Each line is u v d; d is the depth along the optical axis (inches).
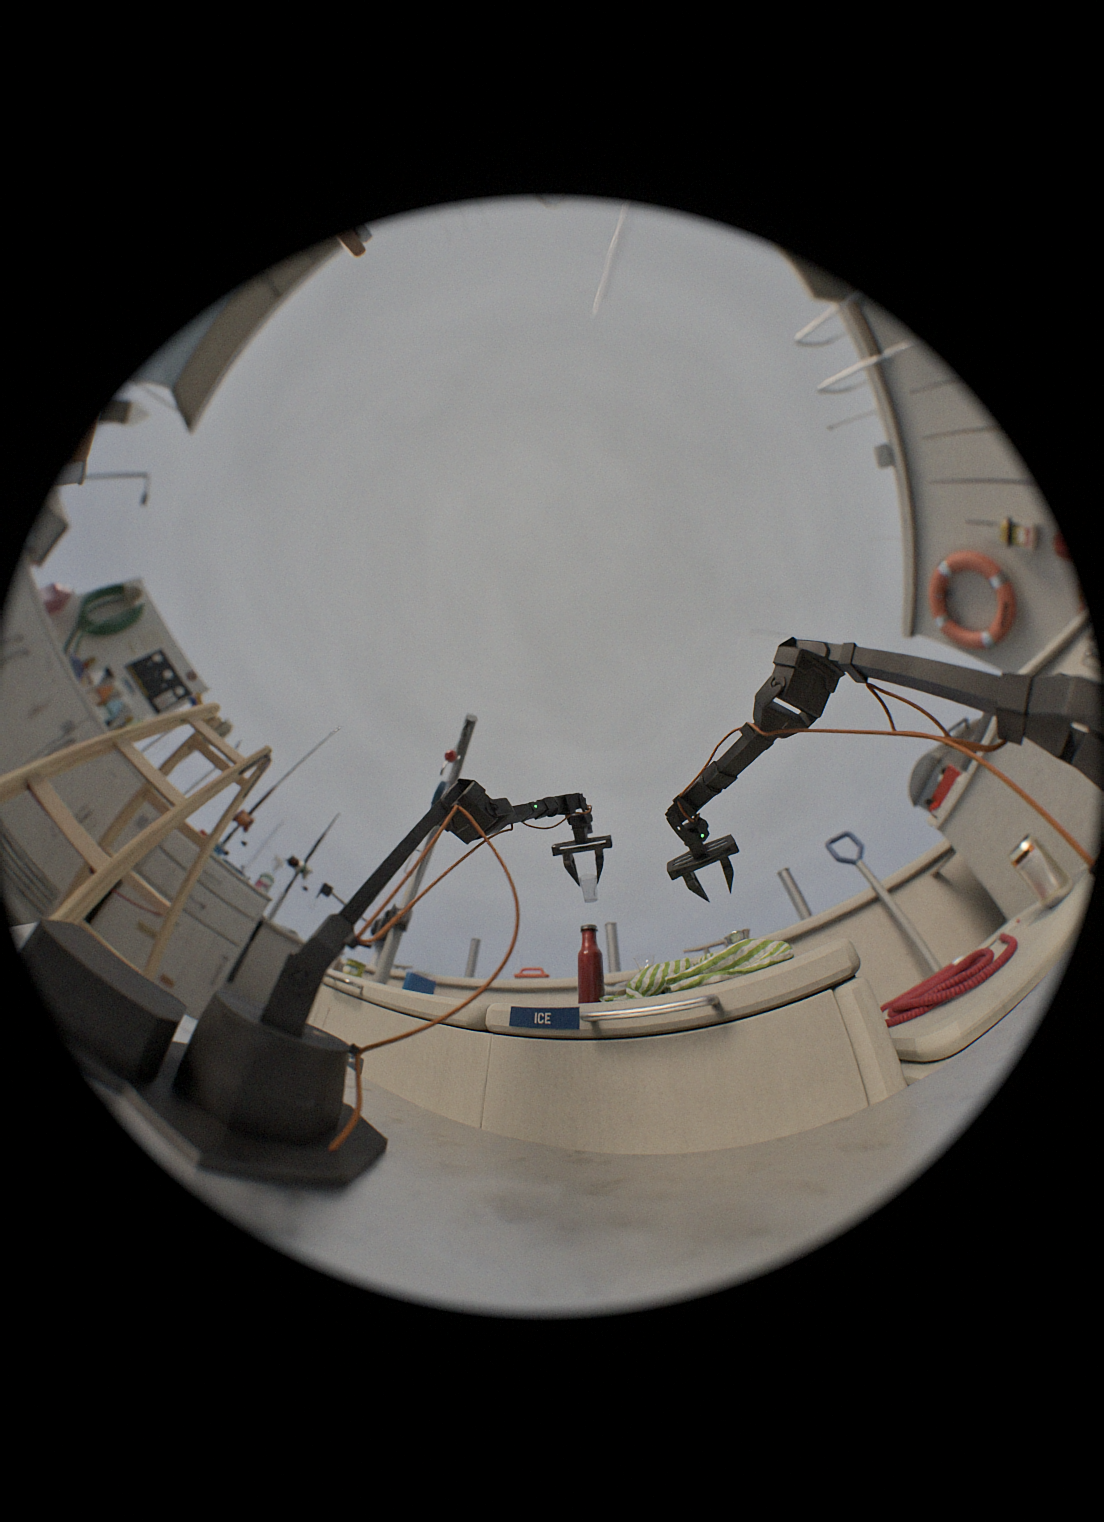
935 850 15.03
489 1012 12.26
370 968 48.66
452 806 13.90
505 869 11.27
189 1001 14.44
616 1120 5.83
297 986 4.68
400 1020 13.46
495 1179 2.63
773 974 7.69
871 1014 4.00
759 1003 7.15
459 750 65.06
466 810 15.07
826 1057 4.01
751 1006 7.25
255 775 28.80
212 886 27.48
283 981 4.53
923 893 14.19
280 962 40.86
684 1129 4.56
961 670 2.80
